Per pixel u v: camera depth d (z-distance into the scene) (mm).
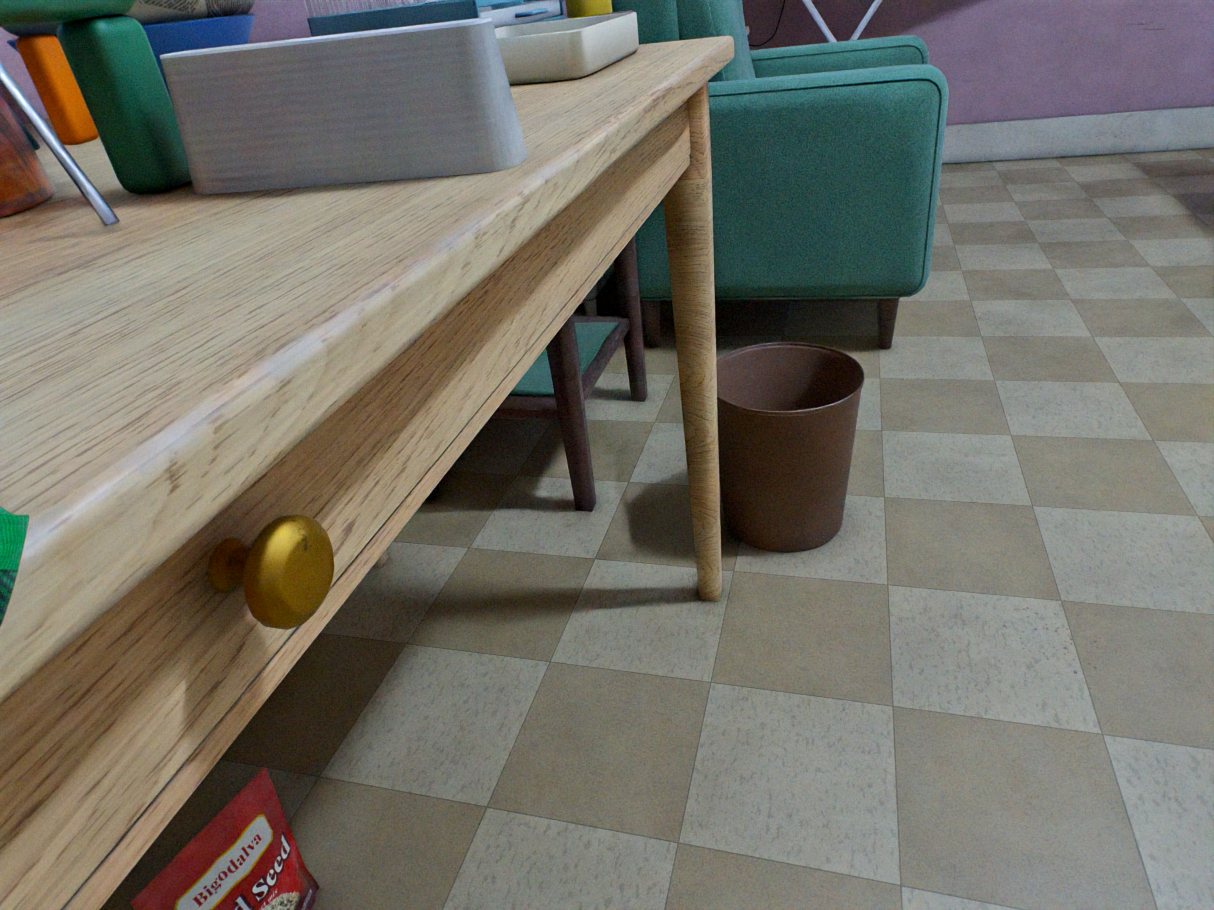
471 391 370
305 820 941
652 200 700
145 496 153
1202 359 1654
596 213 541
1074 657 1026
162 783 209
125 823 199
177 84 356
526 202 325
